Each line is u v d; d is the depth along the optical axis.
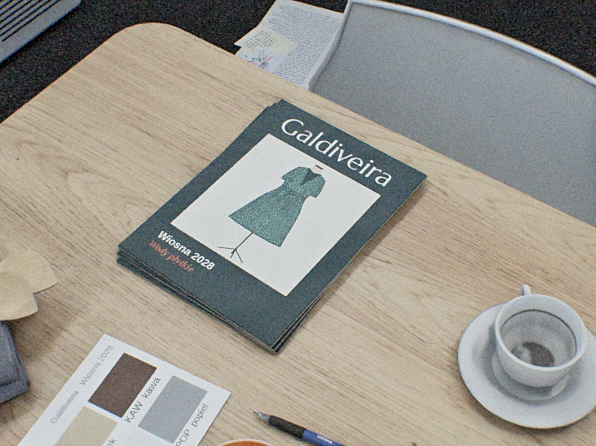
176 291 0.990
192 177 1.097
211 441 0.888
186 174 1.100
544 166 1.212
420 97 1.259
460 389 0.916
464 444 0.880
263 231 1.025
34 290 0.942
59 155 1.124
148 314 0.979
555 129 1.167
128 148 1.129
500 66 1.171
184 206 1.050
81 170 1.108
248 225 1.031
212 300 0.970
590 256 1.012
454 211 1.056
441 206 1.061
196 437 0.890
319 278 0.984
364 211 1.039
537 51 1.128
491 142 1.243
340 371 0.932
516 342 0.925
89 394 0.921
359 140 1.107
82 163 1.115
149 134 1.142
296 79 2.283
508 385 0.910
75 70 1.217
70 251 1.033
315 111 1.161
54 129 1.151
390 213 1.037
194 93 1.186
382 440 0.885
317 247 1.010
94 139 1.139
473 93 1.214
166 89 1.191
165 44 1.245
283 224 1.031
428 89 1.245
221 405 0.910
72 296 0.996
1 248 1.038
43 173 1.106
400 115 1.293
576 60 2.301
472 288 0.990
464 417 0.898
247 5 2.465
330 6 2.454
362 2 1.192
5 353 0.898
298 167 1.083
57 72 2.319
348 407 0.907
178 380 0.928
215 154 1.119
